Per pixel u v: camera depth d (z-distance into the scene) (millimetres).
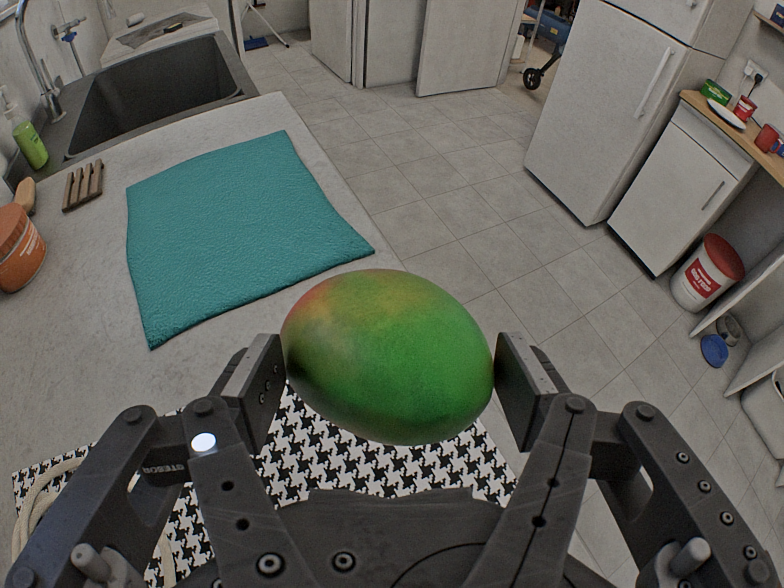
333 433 309
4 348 303
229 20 1616
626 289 1591
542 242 1708
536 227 1763
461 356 106
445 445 309
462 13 1985
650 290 1603
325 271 406
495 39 2278
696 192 1212
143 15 1200
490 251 1643
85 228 419
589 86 1371
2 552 177
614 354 1386
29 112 542
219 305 365
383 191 1812
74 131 574
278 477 282
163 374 321
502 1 2013
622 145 1359
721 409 1246
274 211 447
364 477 289
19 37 404
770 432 1094
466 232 1697
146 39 1040
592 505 1040
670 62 979
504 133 2252
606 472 77
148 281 373
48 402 281
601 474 78
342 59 2378
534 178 1997
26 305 341
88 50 994
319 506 58
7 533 191
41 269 374
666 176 1322
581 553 254
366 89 2455
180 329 345
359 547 51
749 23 880
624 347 1408
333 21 2238
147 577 212
